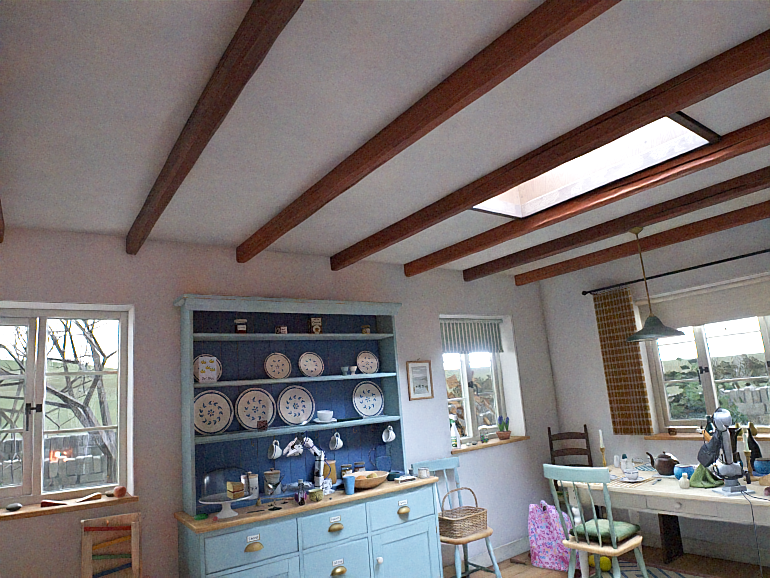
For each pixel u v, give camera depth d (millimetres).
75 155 1893
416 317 4018
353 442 3443
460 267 4316
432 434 3867
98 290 2731
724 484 2740
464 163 2274
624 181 2541
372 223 2997
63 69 1402
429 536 3107
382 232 3122
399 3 1280
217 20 1283
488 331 4646
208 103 1520
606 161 2590
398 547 2965
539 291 5020
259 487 3007
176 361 2896
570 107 1856
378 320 3748
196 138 1669
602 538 2853
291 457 3164
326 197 2283
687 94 1654
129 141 1834
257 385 3135
